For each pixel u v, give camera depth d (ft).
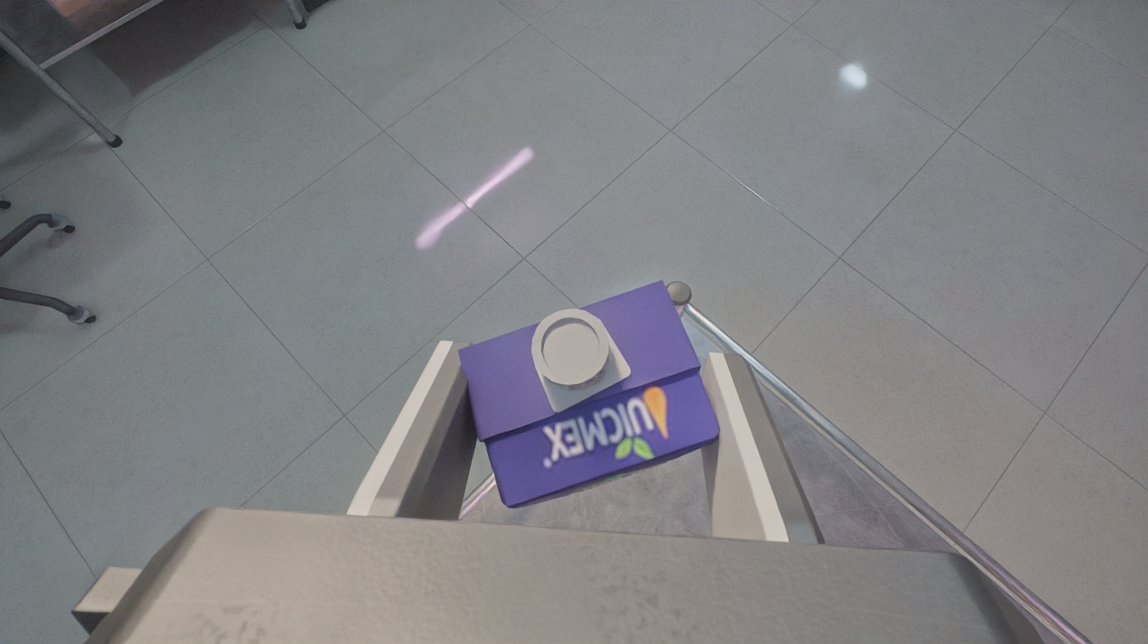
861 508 1.610
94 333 4.792
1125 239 5.163
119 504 4.292
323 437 4.481
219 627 0.190
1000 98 5.749
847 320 4.861
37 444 4.452
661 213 5.240
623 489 1.627
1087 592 4.098
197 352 4.733
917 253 5.099
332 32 6.038
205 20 6.095
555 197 5.299
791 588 0.203
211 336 4.785
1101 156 5.494
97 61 5.880
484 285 4.968
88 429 4.496
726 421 0.352
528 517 1.598
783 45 5.996
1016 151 5.511
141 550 4.175
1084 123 5.639
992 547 4.207
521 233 5.158
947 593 0.202
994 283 4.993
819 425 1.560
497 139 5.538
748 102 5.717
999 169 5.434
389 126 5.596
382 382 4.650
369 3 6.195
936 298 4.938
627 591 0.202
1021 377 4.682
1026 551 4.197
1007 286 4.983
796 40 6.023
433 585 0.203
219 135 5.543
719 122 5.624
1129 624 4.024
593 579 0.206
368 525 0.224
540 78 5.819
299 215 5.218
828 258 5.077
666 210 5.252
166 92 5.736
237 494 4.322
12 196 5.280
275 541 0.218
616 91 5.762
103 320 4.835
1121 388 4.652
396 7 6.175
